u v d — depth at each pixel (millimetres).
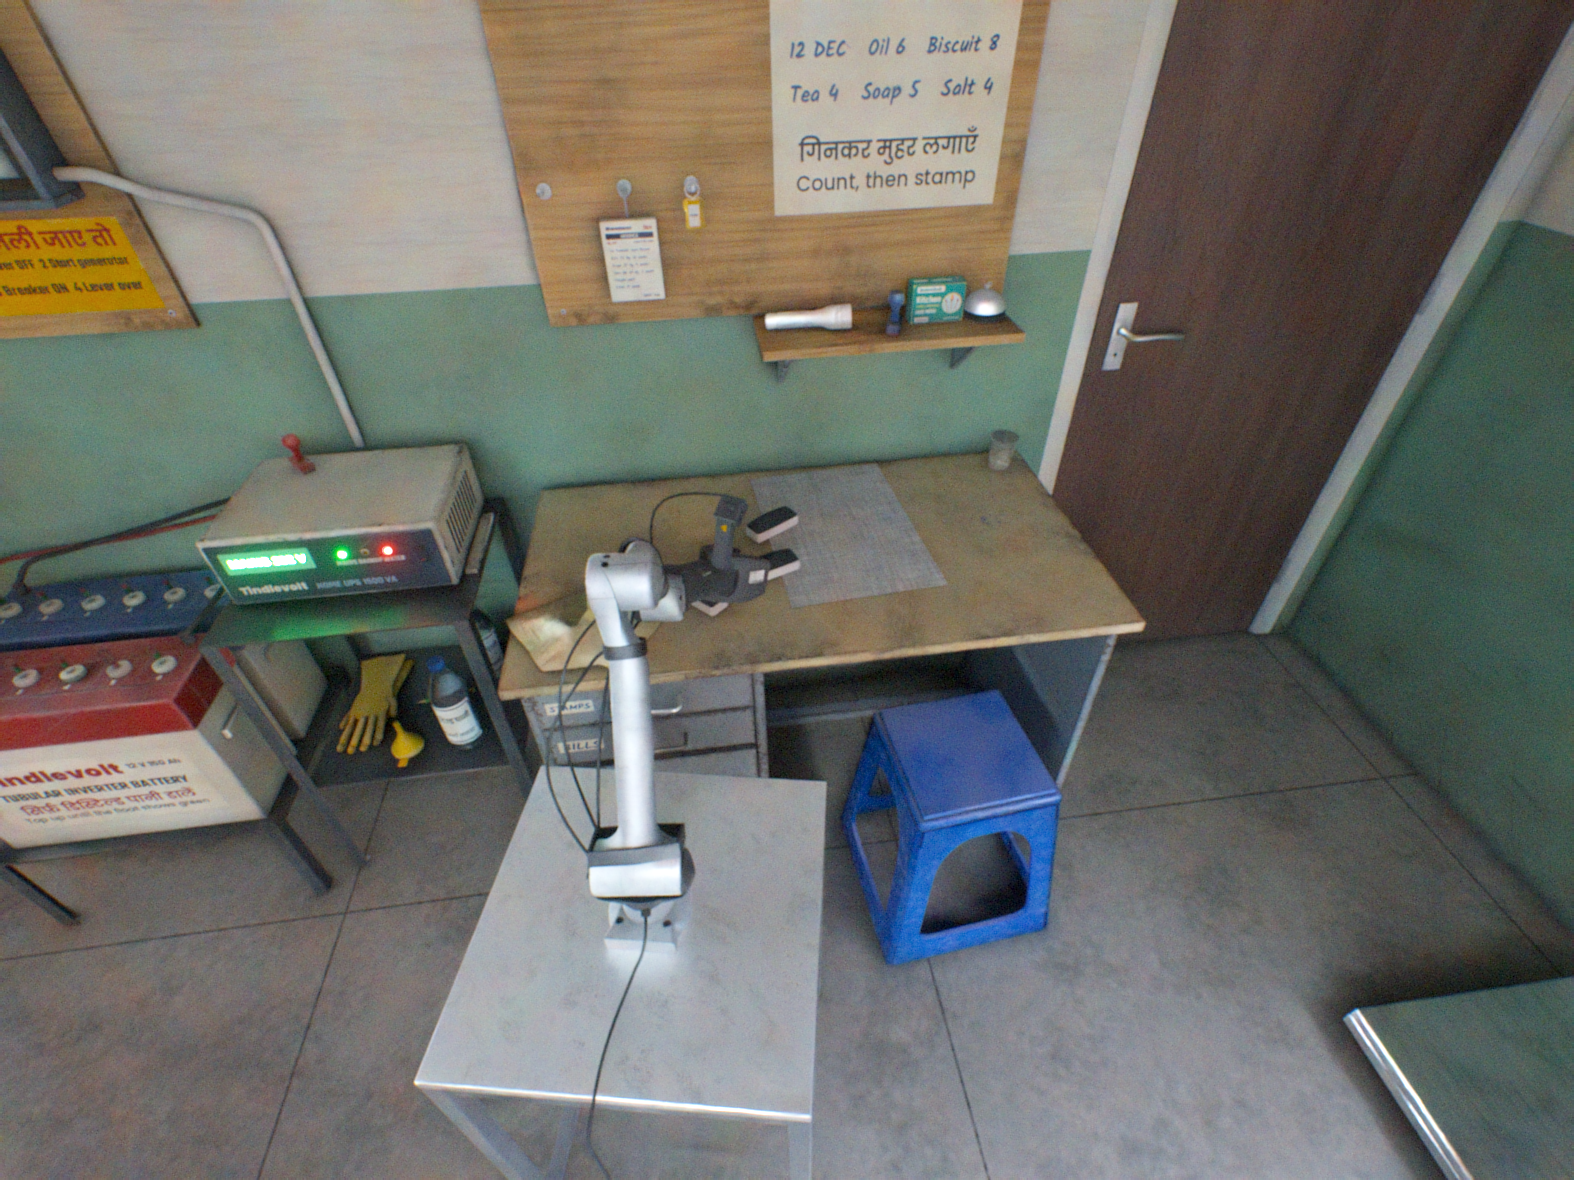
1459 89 1450
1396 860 1792
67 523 1625
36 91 1158
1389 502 1983
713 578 1212
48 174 1178
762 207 1392
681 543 1532
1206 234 1562
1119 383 1760
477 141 1280
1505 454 1689
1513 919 1682
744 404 1652
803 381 1635
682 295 1474
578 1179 1353
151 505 1624
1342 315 1723
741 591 1286
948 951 1642
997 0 1240
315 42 1172
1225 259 1602
